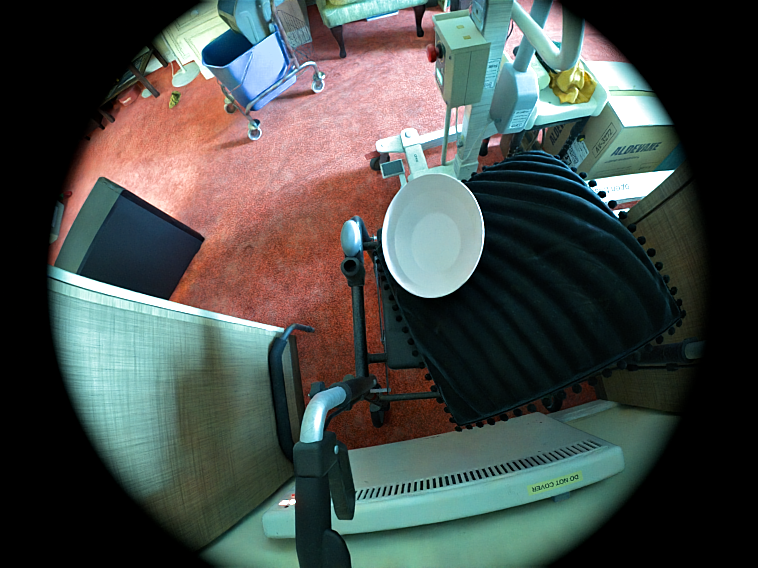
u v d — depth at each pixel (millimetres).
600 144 897
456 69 591
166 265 1237
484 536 422
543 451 519
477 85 641
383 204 1302
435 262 429
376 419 940
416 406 1065
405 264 432
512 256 402
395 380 1099
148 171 1597
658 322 312
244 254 1337
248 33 1109
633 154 916
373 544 467
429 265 432
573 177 387
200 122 1634
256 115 1570
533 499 437
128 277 1084
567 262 356
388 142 1220
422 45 1544
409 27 1605
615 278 322
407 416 1060
